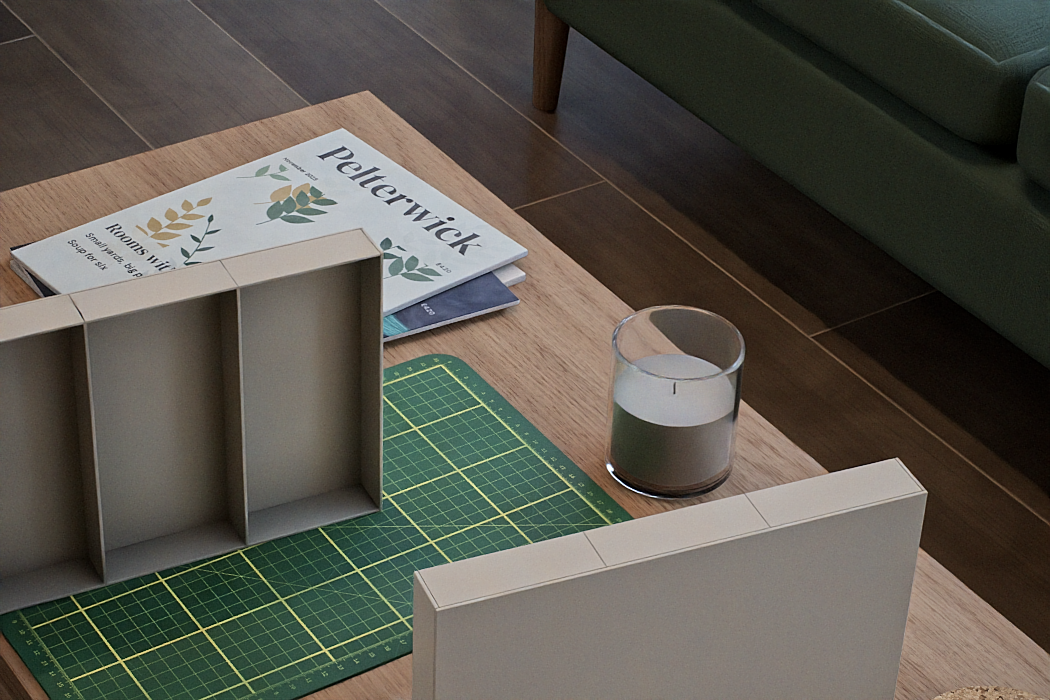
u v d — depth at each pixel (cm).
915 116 214.7
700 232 254.2
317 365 142.7
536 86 272.4
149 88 274.8
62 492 139.2
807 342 238.4
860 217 223.1
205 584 141.2
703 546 116.9
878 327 241.0
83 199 175.3
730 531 117.9
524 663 116.5
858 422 228.0
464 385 158.1
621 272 247.4
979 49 203.3
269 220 171.1
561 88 278.3
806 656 124.2
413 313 163.2
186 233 169.3
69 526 140.8
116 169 178.9
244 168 176.7
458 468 150.9
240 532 144.2
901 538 122.1
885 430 227.1
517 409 156.5
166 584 141.0
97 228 169.4
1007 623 141.2
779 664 123.7
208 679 134.7
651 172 263.8
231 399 139.4
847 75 220.5
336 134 181.2
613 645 118.2
